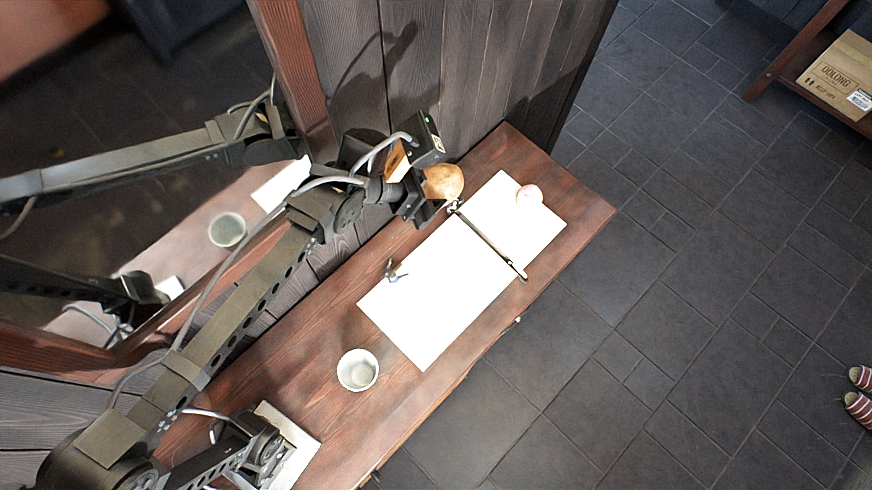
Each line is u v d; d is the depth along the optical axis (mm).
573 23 1216
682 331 1996
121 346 715
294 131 670
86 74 412
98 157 475
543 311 2022
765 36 2574
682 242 2140
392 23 690
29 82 384
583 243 1183
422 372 1069
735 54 2528
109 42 408
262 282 606
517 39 1037
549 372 1932
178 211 609
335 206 666
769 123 2373
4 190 428
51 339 588
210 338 561
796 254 2123
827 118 2386
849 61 2071
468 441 1836
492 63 1027
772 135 2348
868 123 2148
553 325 2001
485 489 1777
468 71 969
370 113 810
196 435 1018
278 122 633
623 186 2240
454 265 1155
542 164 1263
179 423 1027
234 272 783
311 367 1071
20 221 460
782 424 1867
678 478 1796
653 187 2239
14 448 719
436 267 1153
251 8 487
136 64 439
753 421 1870
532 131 1618
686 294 2053
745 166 2283
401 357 1080
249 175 663
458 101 1031
